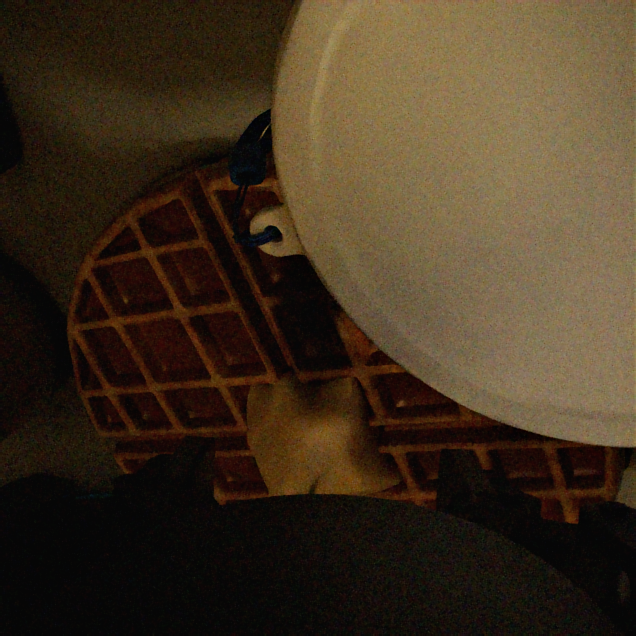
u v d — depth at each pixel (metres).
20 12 0.238
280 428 0.256
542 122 0.106
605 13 0.096
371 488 0.265
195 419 0.293
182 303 0.258
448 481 0.197
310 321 0.251
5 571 0.140
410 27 0.105
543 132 0.107
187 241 0.242
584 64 0.100
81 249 0.285
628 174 0.106
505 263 0.120
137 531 0.144
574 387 0.129
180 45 0.227
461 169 0.114
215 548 0.072
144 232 0.247
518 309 0.124
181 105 0.238
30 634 0.072
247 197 0.233
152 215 0.248
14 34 0.243
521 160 0.110
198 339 0.264
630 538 0.149
